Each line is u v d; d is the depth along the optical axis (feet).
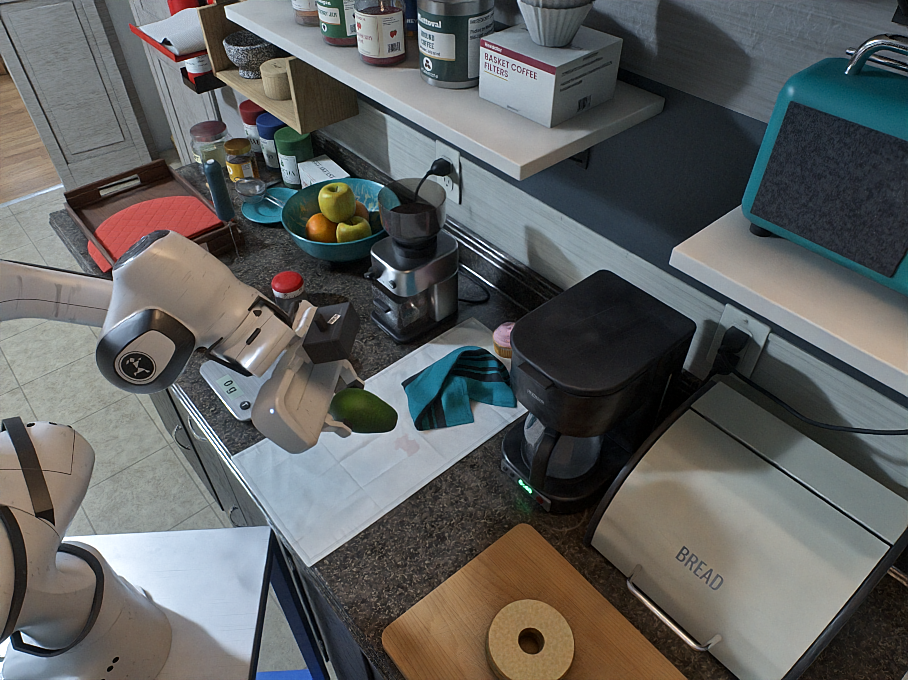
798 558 2.481
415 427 3.539
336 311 2.506
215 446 3.596
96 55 9.915
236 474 3.463
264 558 3.384
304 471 3.399
